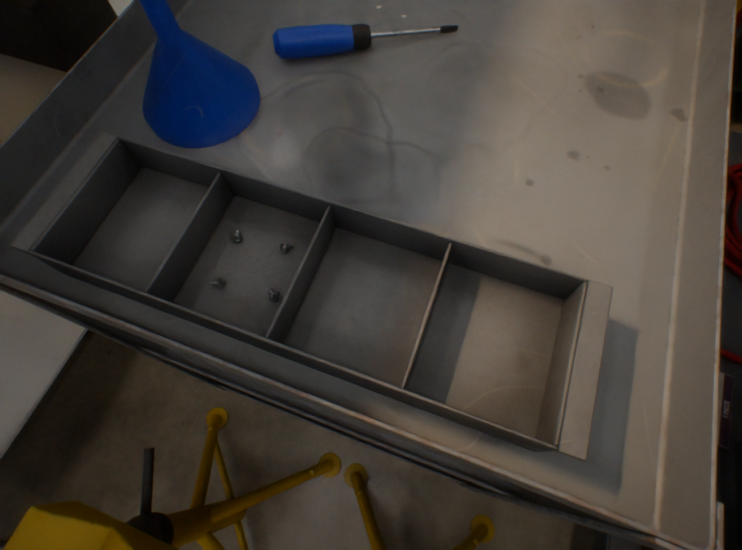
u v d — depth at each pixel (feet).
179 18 1.752
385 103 1.530
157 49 1.307
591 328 1.021
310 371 1.142
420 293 1.216
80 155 1.467
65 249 1.244
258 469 3.451
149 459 2.077
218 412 3.623
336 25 1.560
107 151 1.288
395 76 1.584
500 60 1.606
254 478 3.424
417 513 3.294
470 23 1.696
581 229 1.299
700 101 1.453
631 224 1.302
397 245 1.270
